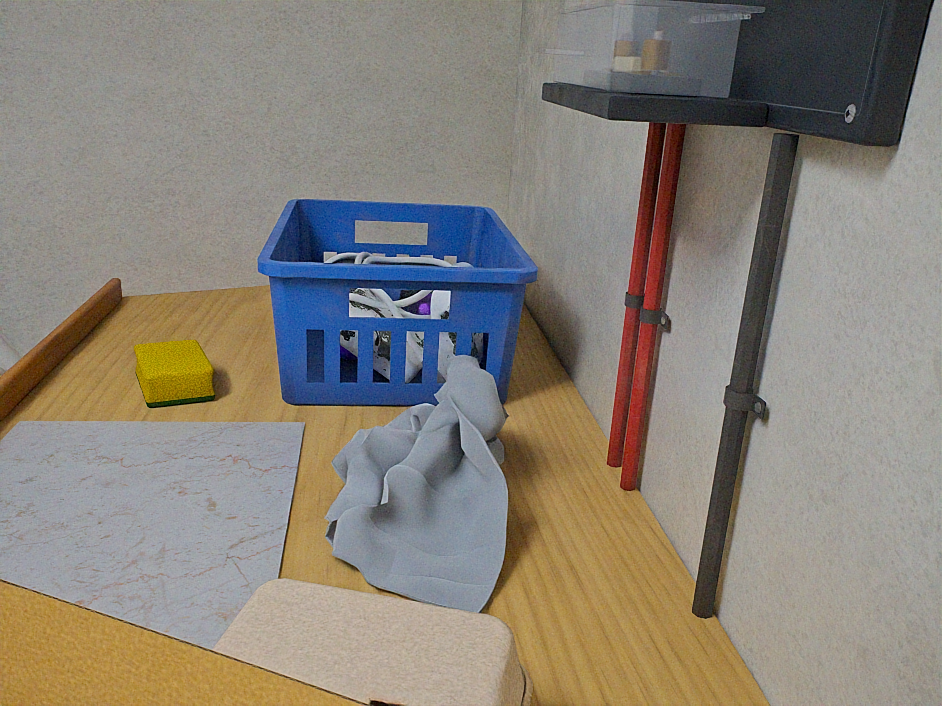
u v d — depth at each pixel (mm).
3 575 523
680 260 603
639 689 462
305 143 1152
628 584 553
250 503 618
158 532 576
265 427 741
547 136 1056
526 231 1183
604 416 785
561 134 980
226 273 1153
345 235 1052
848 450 392
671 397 615
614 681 467
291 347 768
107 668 210
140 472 653
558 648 489
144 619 490
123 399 787
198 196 1103
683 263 597
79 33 981
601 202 808
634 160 711
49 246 1035
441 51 1209
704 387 556
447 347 827
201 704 201
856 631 385
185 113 1064
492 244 972
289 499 626
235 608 504
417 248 1066
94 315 964
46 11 959
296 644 371
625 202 733
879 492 369
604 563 575
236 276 1162
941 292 332
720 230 536
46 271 1042
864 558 379
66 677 215
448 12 1196
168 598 509
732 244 518
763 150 481
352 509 561
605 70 541
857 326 387
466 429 585
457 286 761
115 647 208
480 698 349
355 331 827
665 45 471
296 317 757
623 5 751
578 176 897
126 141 1040
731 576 513
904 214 355
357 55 1150
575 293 901
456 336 783
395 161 1226
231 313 1052
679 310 603
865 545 378
